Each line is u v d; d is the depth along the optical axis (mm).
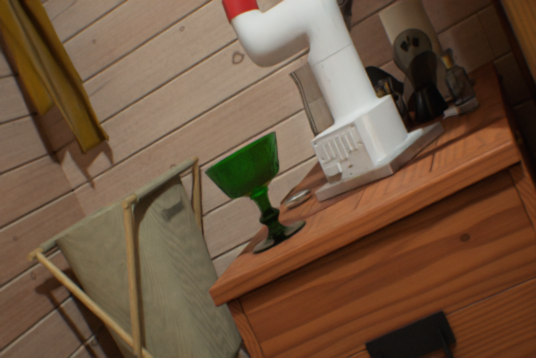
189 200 2238
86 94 2143
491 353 1024
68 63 2124
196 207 2180
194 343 1920
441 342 1028
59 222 2209
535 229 975
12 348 1848
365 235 1024
